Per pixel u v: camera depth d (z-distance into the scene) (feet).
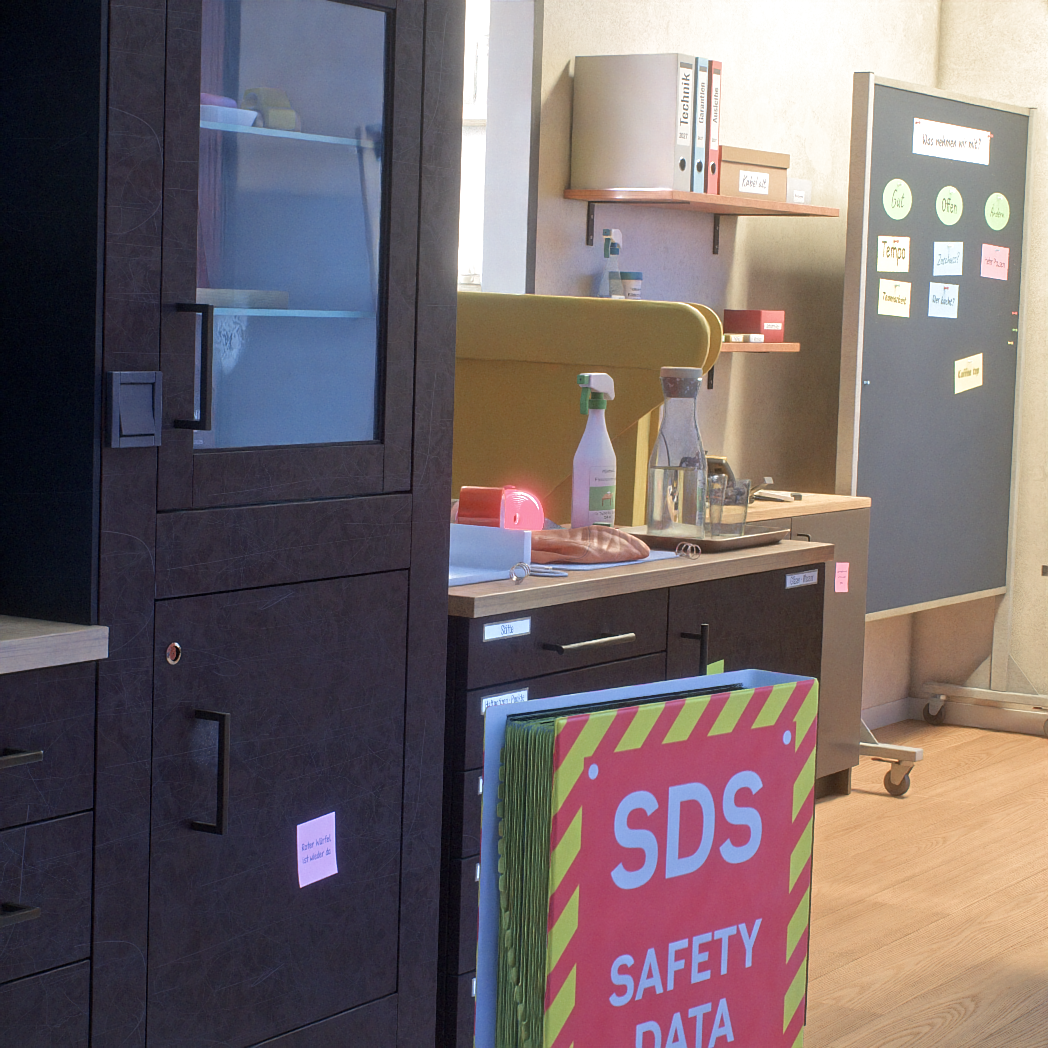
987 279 24.942
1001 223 25.131
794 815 5.217
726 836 5.039
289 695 9.952
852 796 22.442
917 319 23.604
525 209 19.714
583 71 20.104
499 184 19.826
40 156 8.941
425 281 10.529
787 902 5.223
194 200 9.246
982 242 24.768
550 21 19.854
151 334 9.094
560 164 20.135
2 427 9.109
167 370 9.188
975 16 26.008
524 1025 4.707
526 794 4.695
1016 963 16.832
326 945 10.286
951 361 24.345
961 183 24.230
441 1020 11.276
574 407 16.662
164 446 9.205
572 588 11.734
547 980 4.653
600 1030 4.777
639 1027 4.870
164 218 9.113
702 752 4.955
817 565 14.034
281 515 9.818
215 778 9.597
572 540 12.509
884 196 22.792
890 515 23.419
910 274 23.397
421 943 10.870
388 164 10.274
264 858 9.893
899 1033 15.107
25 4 8.938
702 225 22.201
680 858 4.928
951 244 24.133
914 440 23.751
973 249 24.593
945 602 24.623
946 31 26.182
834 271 24.523
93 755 9.003
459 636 11.117
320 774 10.165
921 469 23.936
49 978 8.893
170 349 9.194
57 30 8.866
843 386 22.540
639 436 17.922
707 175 20.184
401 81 10.286
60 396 8.955
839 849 20.214
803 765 5.228
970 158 24.362
